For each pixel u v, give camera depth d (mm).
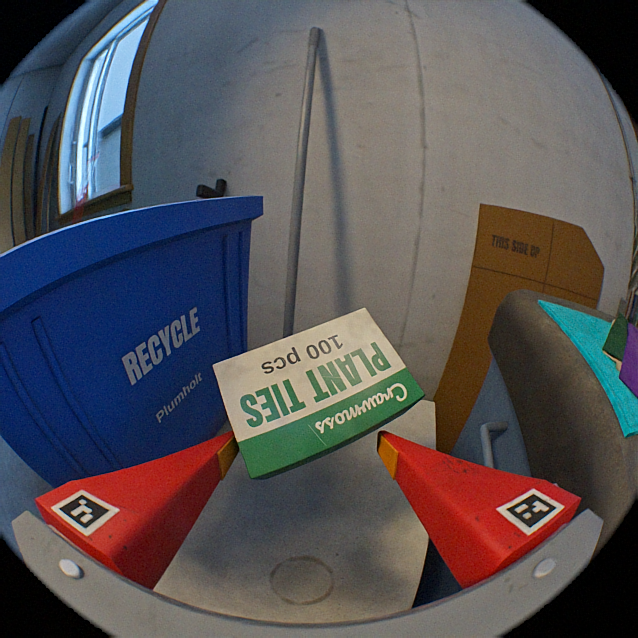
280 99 502
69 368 104
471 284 518
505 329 257
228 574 138
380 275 620
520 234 430
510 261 461
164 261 175
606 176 214
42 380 83
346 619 92
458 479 66
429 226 528
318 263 664
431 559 242
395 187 519
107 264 122
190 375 236
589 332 150
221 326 279
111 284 131
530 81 226
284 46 417
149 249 157
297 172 475
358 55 386
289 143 552
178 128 620
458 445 371
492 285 497
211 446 112
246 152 596
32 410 71
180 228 167
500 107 323
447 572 167
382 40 341
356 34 350
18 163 806
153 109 609
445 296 578
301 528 198
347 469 269
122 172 749
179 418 225
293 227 506
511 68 235
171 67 512
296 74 456
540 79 198
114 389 143
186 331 219
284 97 497
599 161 210
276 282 732
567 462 79
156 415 190
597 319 178
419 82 377
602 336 139
